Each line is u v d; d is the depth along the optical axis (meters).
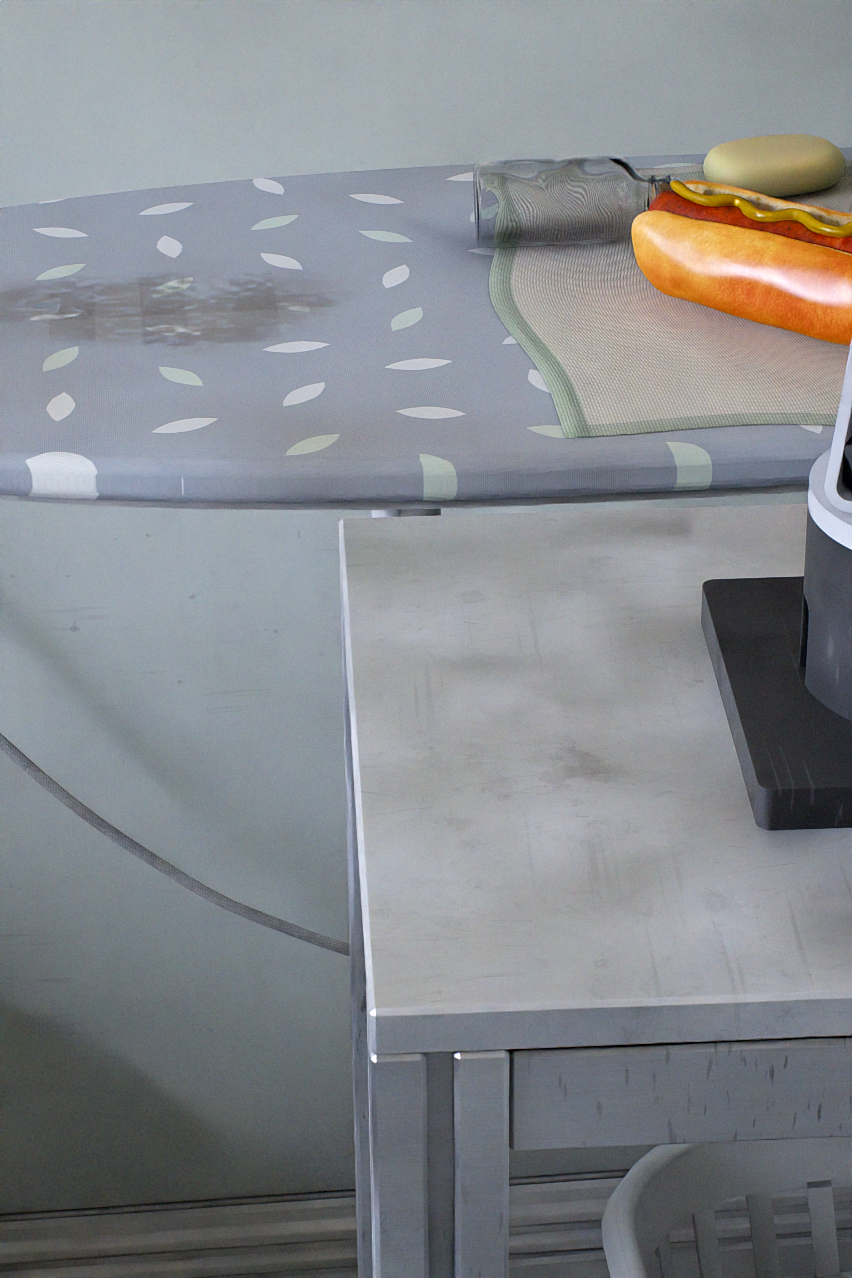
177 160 1.689
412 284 1.397
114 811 1.878
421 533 1.159
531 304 1.373
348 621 1.100
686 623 1.095
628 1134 0.919
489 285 1.393
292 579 1.816
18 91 1.661
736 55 1.693
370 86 1.680
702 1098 0.914
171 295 1.387
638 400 1.281
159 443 1.251
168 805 1.880
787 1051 0.907
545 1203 2.044
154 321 1.363
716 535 1.155
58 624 1.814
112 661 1.829
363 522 1.168
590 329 1.347
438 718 1.038
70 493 1.246
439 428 1.261
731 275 1.328
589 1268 2.062
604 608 1.106
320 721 1.863
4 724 1.842
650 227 1.352
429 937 0.924
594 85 1.693
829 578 0.992
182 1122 1.992
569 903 0.939
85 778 1.865
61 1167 1.999
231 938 1.929
